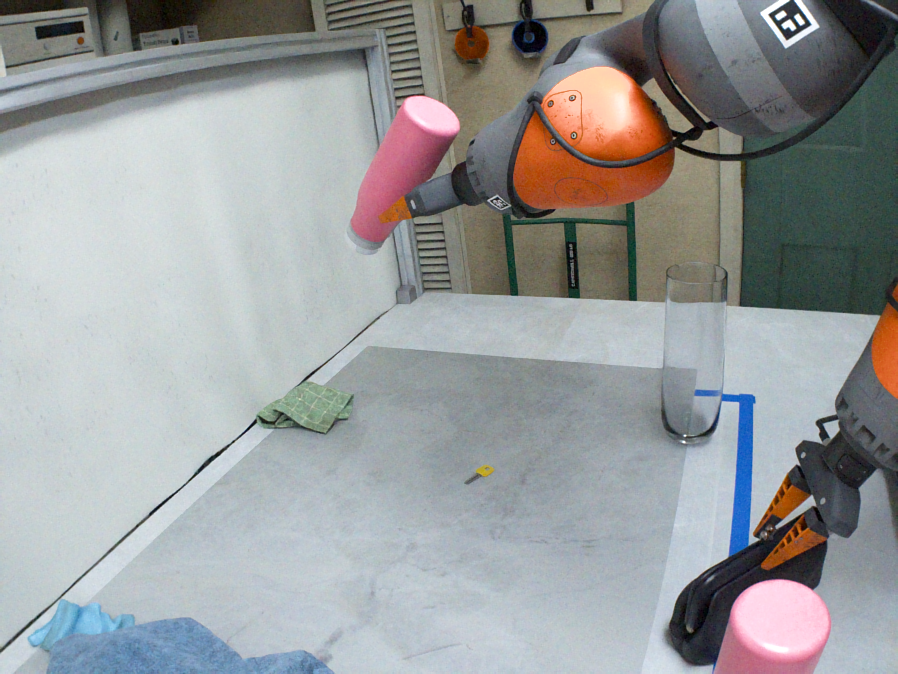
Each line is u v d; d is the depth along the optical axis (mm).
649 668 546
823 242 1644
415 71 1818
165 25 2244
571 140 502
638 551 698
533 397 1058
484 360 1207
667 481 805
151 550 796
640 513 758
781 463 791
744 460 814
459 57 1864
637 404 990
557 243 2013
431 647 614
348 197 1338
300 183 1178
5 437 650
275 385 1150
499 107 1888
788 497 523
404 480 894
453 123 671
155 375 890
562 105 506
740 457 822
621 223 1699
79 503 757
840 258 1643
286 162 1133
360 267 1403
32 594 672
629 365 1112
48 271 704
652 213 1840
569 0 1634
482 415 1028
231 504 883
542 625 621
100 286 783
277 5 2018
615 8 1593
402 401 1105
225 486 927
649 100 500
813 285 1713
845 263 1641
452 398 1091
